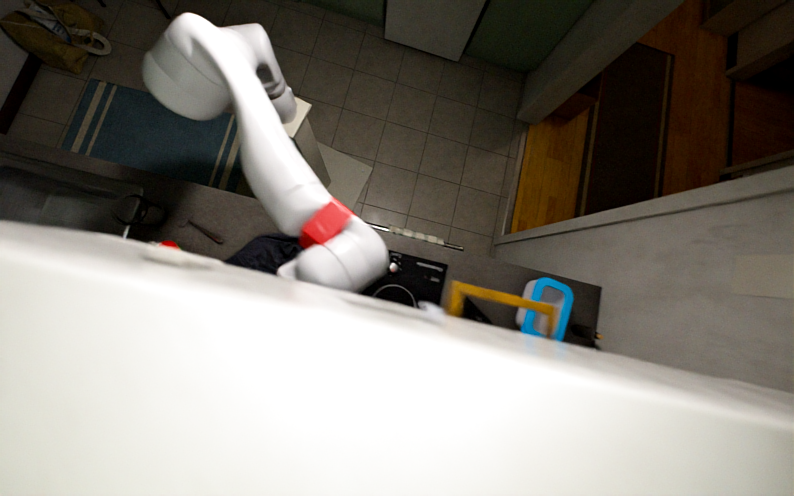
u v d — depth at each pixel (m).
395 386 0.090
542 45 1.792
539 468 0.093
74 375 0.080
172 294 0.086
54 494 0.076
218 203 0.858
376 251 0.313
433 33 1.835
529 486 0.091
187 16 0.323
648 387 0.110
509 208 1.960
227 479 0.081
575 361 0.133
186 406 0.082
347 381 0.089
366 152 1.885
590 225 1.086
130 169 0.838
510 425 0.093
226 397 0.084
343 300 0.146
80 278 0.083
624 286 0.904
